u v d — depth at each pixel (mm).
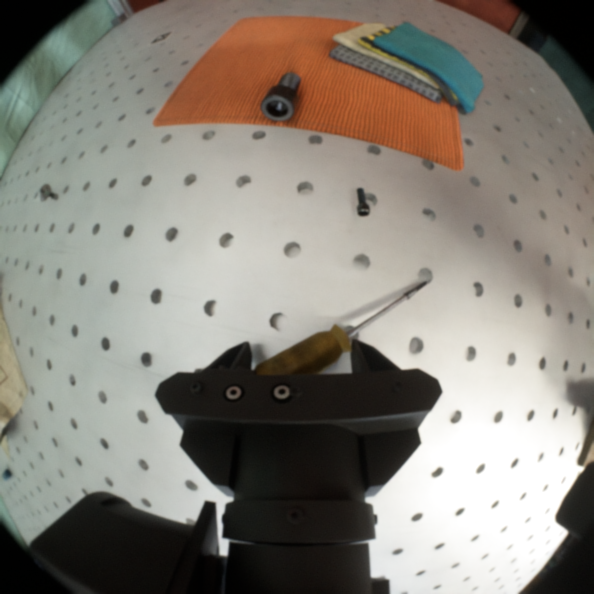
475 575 139
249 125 201
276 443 92
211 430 108
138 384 184
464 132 192
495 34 221
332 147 195
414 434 104
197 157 200
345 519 66
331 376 98
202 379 98
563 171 183
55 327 194
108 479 182
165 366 184
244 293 186
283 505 68
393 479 168
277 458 86
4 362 186
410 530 160
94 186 206
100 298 193
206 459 98
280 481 78
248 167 196
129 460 178
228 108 202
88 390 186
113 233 198
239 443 114
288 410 86
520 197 183
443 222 184
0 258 214
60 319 194
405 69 183
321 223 188
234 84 206
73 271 198
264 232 190
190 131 204
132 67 232
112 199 202
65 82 261
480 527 153
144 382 184
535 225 180
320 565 52
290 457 86
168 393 91
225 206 194
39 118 251
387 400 87
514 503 152
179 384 95
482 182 186
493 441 165
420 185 188
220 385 95
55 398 187
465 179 187
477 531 152
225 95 204
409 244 184
